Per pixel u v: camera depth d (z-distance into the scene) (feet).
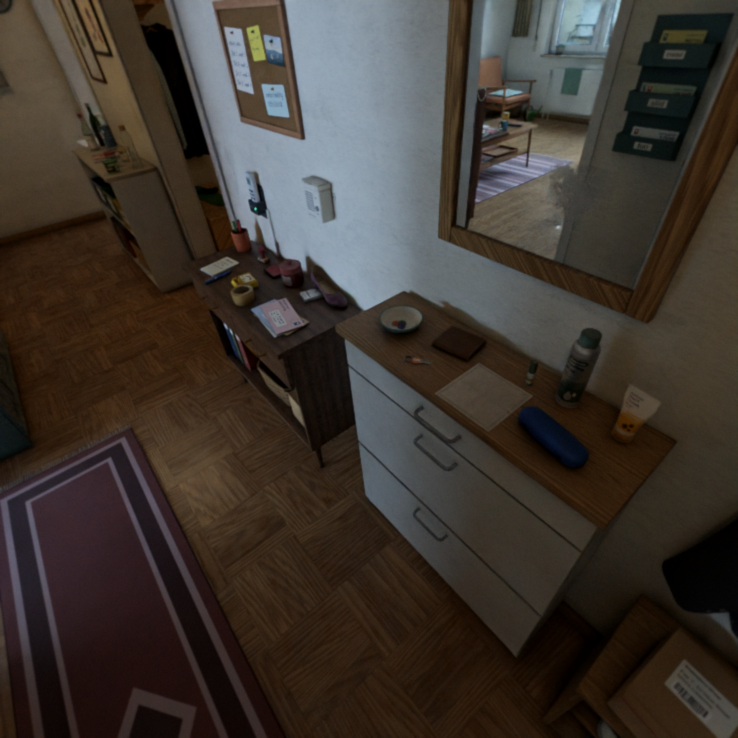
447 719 4.295
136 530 6.062
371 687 4.532
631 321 2.673
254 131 5.358
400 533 5.804
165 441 7.307
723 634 3.274
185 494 6.483
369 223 4.363
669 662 3.032
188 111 12.132
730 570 2.613
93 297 11.229
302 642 4.890
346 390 5.907
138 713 4.473
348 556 5.609
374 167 3.894
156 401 8.074
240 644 4.913
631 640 3.435
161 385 8.412
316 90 4.025
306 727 4.316
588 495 2.499
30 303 11.196
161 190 9.916
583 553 2.853
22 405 8.222
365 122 3.708
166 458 7.028
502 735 4.178
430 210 3.593
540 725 4.216
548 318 3.163
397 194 3.822
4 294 11.659
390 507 5.399
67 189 14.653
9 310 10.989
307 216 5.320
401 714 4.347
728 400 2.442
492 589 4.129
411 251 4.046
